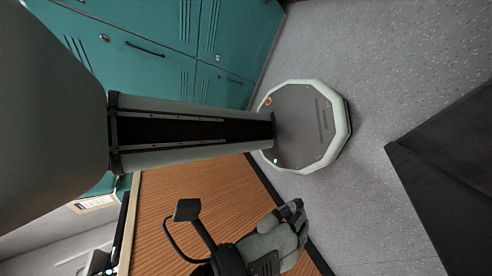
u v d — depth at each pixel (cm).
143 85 59.4
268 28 72.6
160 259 43.0
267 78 93.8
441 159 25.4
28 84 9.5
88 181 15.9
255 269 11.3
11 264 127.9
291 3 73.0
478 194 6.1
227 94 89.0
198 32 57.0
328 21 57.7
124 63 51.1
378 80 45.5
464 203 5.9
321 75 61.7
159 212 53.6
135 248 42.7
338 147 39.6
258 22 67.6
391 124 43.6
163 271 41.2
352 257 55.7
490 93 21.2
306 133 47.3
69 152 12.3
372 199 48.9
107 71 50.0
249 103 110.1
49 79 10.8
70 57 13.6
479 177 22.4
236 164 98.3
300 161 50.2
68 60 13.1
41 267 133.0
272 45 83.3
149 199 55.9
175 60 59.5
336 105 38.5
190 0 49.0
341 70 54.7
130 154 24.7
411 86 39.5
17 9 9.5
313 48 64.1
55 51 11.6
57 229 138.4
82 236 160.1
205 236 11.7
